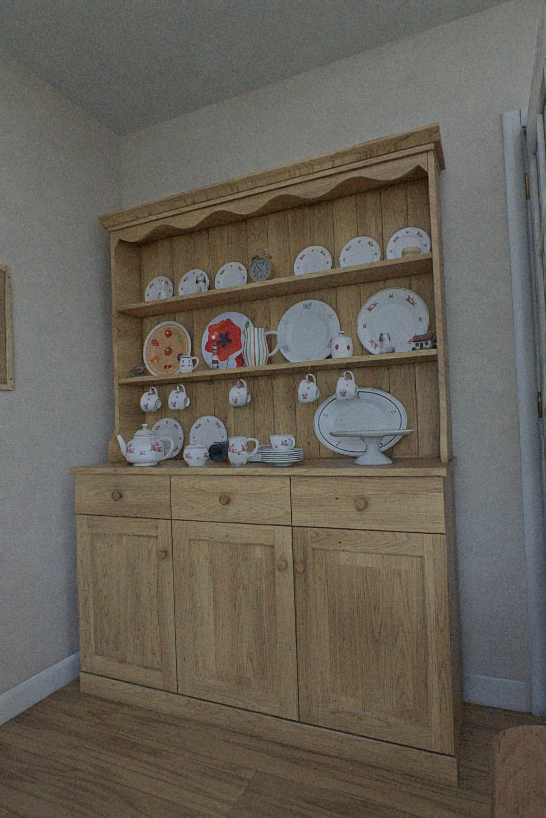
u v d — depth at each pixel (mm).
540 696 1596
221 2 1634
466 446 1715
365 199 1835
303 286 1846
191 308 2118
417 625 1353
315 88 1959
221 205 1893
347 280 1789
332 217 1888
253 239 2029
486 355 1690
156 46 1814
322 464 1584
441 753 1325
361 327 1812
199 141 2186
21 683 1749
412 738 1350
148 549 1733
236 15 1689
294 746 1493
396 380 1782
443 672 1318
